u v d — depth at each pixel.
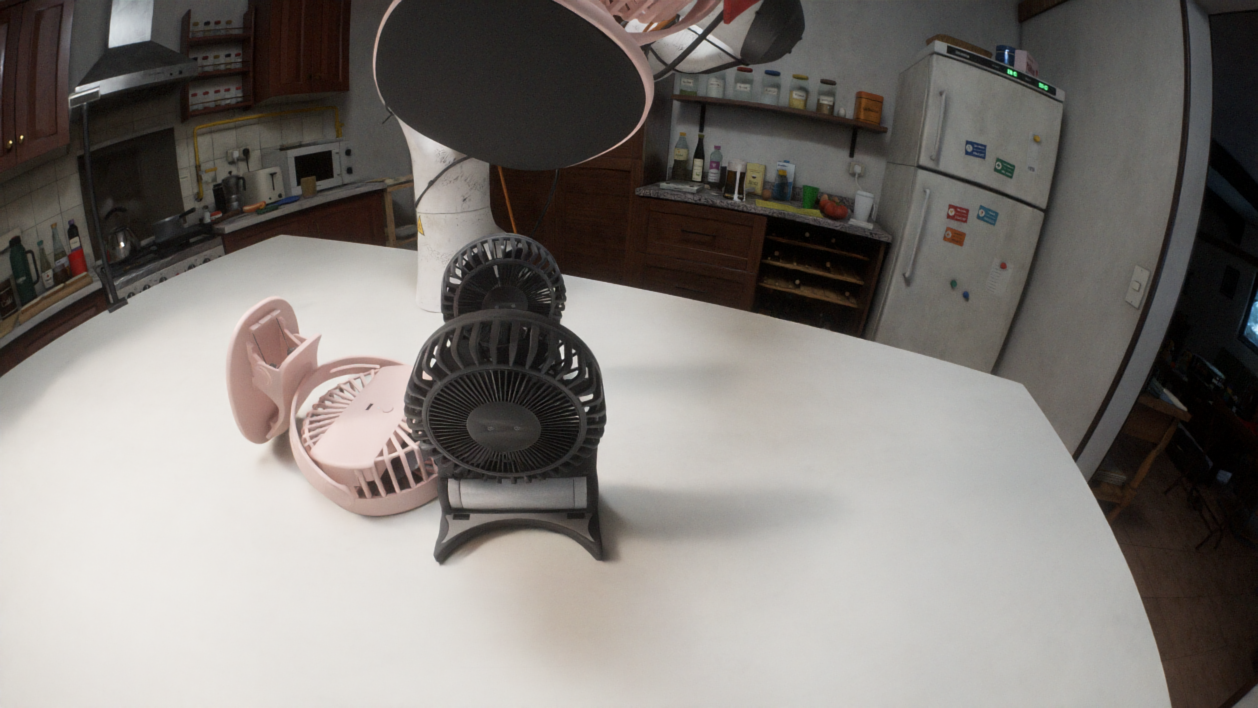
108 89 0.608
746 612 0.238
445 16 0.093
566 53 0.104
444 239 0.555
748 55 0.396
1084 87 0.787
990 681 0.164
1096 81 0.705
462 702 0.177
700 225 1.824
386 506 0.277
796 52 1.728
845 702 0.178
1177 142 0.389
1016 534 0.269
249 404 0.281
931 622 0.215
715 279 1.909
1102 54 0.621
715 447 0.379
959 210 1.264
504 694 0.185
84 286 0.721
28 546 0.113
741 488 0.335
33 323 0.514
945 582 0.241
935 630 0.208
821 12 1.576
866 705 0.173
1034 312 1.264
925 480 0.339
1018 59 0.950
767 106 1.757
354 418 0.296
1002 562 0.246
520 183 2.139
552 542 0.281
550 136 0.161
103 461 0.241
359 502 0.270
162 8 0.796
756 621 0.232
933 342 1.518
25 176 0.468
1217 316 1.861
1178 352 2.684
